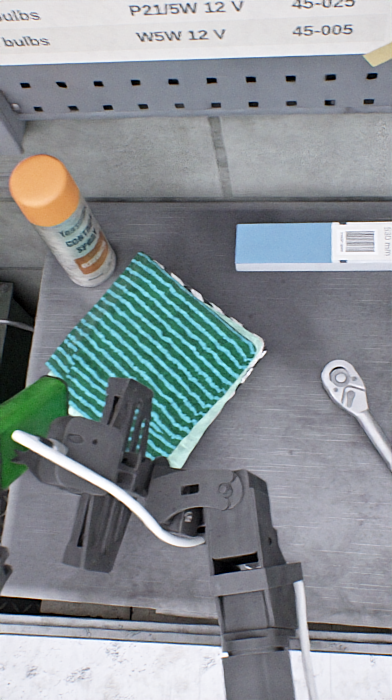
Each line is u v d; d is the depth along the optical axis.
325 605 0.783
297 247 0.896
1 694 0.898
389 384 0.851
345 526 0.806
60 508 0.856
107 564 0.577
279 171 0.887
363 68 0.678
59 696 0.888
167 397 0.832
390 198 0.927
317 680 0.855
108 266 0.926
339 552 0.798
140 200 0.979
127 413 0.593
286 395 0.863
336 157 0.850
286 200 0.951
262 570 0.493
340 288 0.897
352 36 0.638
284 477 0.833
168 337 0.856
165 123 0.812
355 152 0.838
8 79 0.732
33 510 0.860
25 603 1.705
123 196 0.973
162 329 0.861
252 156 0.861
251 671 0.479
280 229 0.907
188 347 0.849
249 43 0.656
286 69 0.688
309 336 0.883
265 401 0.864
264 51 0.664
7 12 0.642
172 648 0.888
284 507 0.822
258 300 0.907
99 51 0.680
